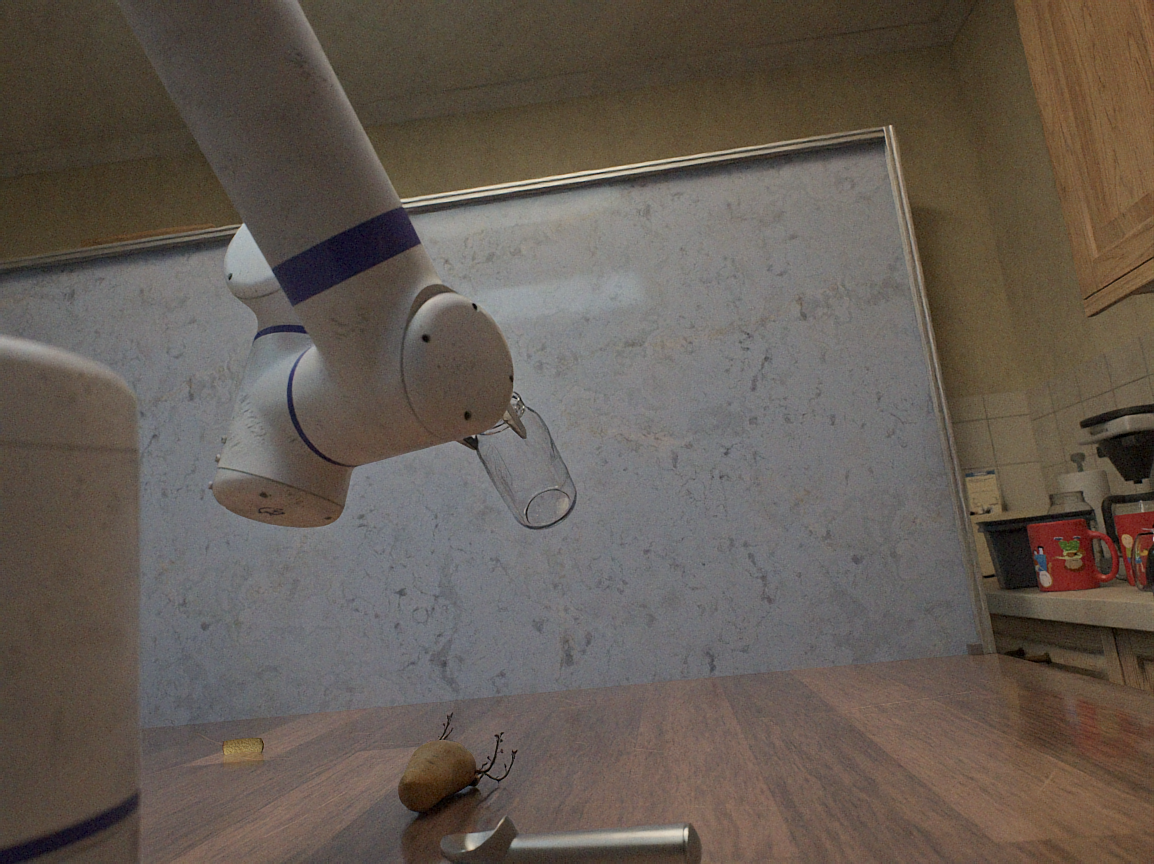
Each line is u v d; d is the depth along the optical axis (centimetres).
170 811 81.5
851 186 151.5
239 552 152.7
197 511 155.2
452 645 145.0
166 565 154.0
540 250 156.5
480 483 149.7
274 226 49.8
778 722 94.6
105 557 30.2
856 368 145.4
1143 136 137.5
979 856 48.6
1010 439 251.5
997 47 248.0
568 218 157.0
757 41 275.4
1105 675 125.8
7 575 26.5
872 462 142.1
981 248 264.1
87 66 253.8
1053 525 144.2
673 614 141.5
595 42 267.3
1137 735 72.4
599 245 155.3
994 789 61.2
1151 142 135.7
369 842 64.1
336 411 55.4
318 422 56.8
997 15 245.8
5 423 27.3
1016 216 248.4
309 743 113.6
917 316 145.1
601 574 144.2
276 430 59.6
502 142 285.6
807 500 142.3
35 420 28.2
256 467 58.8
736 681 130.8
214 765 104.3
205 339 161.5
